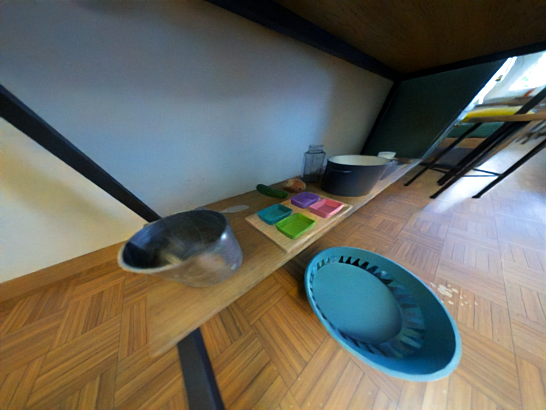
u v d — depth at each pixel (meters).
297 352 0.247
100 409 0.204
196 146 0.414
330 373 0.224
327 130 0.751
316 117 0.642
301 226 0.335
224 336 0.271
